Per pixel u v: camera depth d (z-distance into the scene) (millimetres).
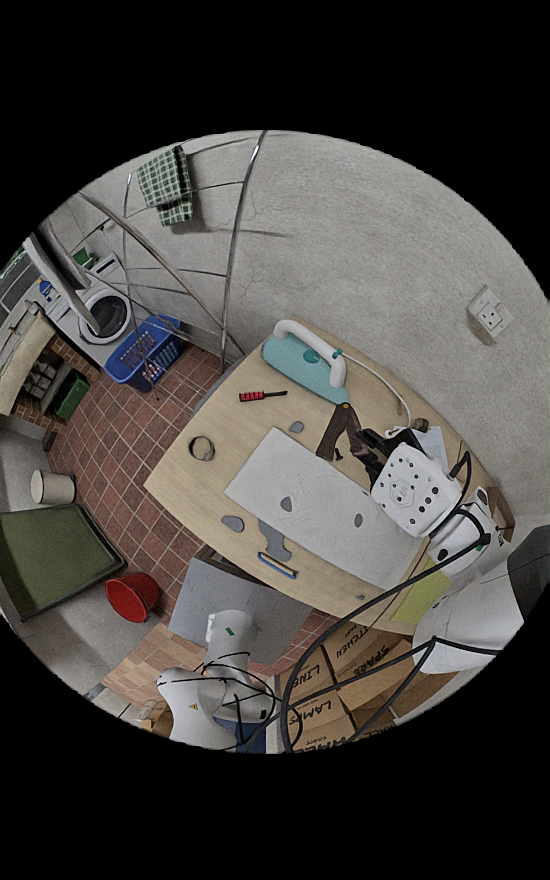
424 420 400
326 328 540
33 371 704
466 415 382
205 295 695
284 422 461
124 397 1150
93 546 742
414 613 305
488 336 169
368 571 359
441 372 365
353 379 493
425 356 371
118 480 1002
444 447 441
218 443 449
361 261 267
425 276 194
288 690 54
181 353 1216
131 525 933
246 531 399
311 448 445
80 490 974
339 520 396
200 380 1165
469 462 122
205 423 461
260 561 381
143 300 1006
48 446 1023
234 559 382
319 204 164
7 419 552
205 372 1180
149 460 1037
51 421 911
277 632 420
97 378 1203
